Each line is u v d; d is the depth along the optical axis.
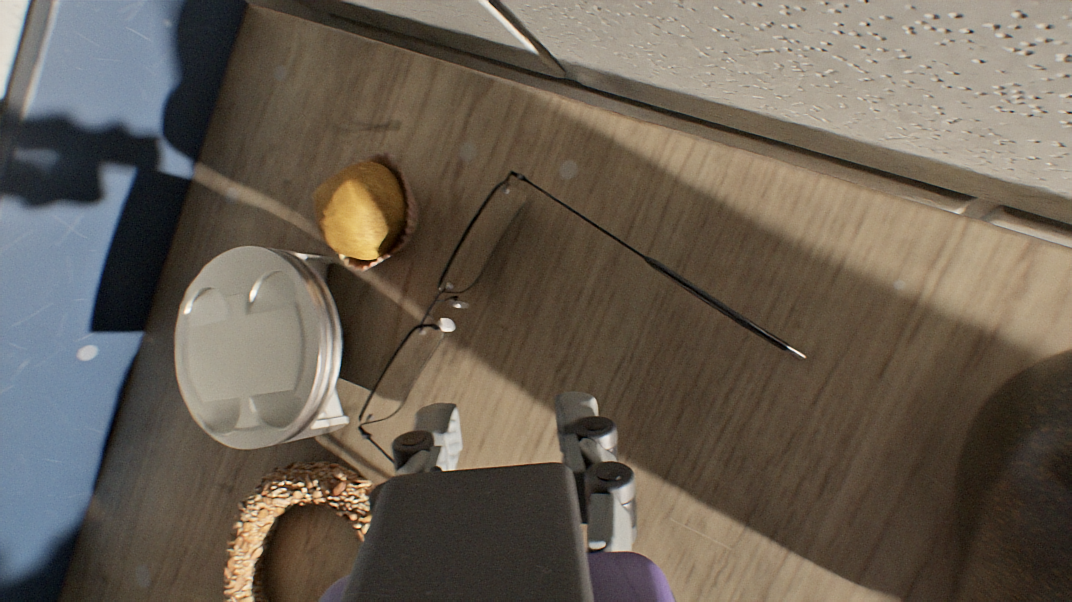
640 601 0.098
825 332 0.221
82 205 0.320
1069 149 0.176
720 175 0.239
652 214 0.249
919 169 0.246
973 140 0.196
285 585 0.323
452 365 0.286
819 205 0.224
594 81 0.311
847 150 0.259
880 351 0.214
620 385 0.252
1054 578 0.147
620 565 0.106
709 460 0.236
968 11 0.130
